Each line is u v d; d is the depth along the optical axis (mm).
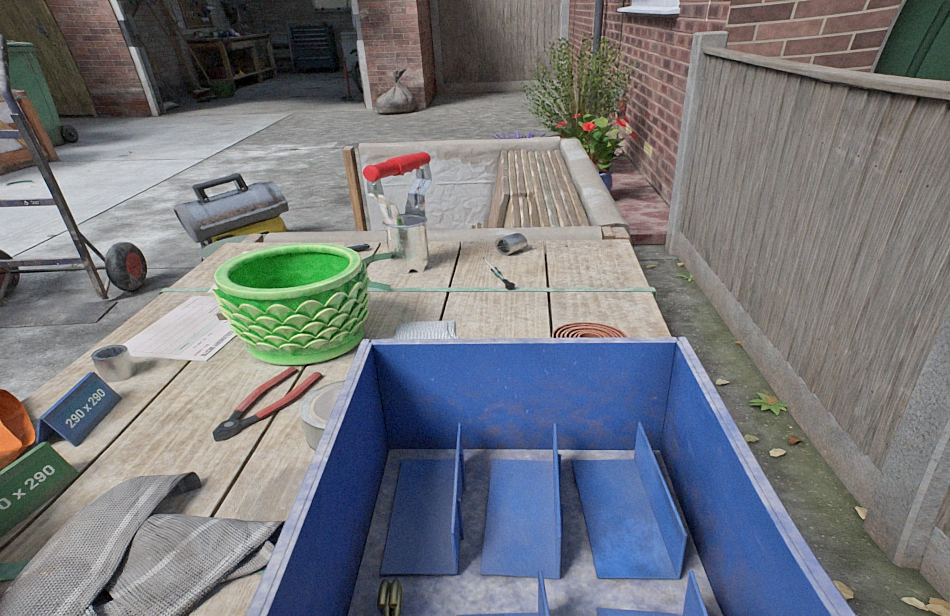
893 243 1318
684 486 583
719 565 496
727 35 2423
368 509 588
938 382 1164
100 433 752
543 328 942
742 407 1842
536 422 660
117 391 835
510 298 1044
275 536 585
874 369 1394
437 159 2354
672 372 612
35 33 7441
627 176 4058
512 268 1163
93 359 840
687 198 2740
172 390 831
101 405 784
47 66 7621
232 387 831
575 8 7572
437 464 657
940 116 1197
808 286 1672
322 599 444
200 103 8881
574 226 1404
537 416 655
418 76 7417
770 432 1734
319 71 12930
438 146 2328
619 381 624
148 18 8887
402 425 673
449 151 2333
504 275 1135
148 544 561
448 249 1271
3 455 673
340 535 491
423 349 616
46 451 664
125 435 746
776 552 390
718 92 2340
